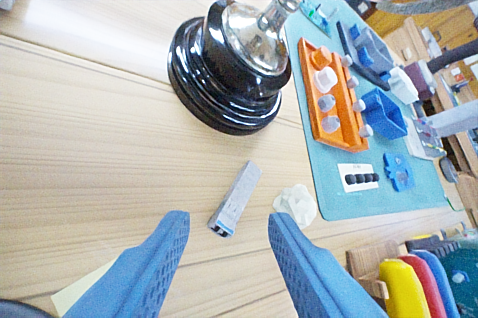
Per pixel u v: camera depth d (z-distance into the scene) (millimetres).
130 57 119
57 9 104
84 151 92
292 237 74
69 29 105
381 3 82
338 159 219
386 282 154
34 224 76
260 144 160
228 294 110
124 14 126
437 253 228
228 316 106
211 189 123
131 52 121
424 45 1374
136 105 113
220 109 122
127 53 119
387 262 159
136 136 107
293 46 240
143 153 107
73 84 98
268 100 141
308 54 249
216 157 132
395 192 282
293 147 183
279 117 186
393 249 216
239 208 119
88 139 95
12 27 91
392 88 446
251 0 221
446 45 1744
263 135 165
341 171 213
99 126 99
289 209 138
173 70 123
